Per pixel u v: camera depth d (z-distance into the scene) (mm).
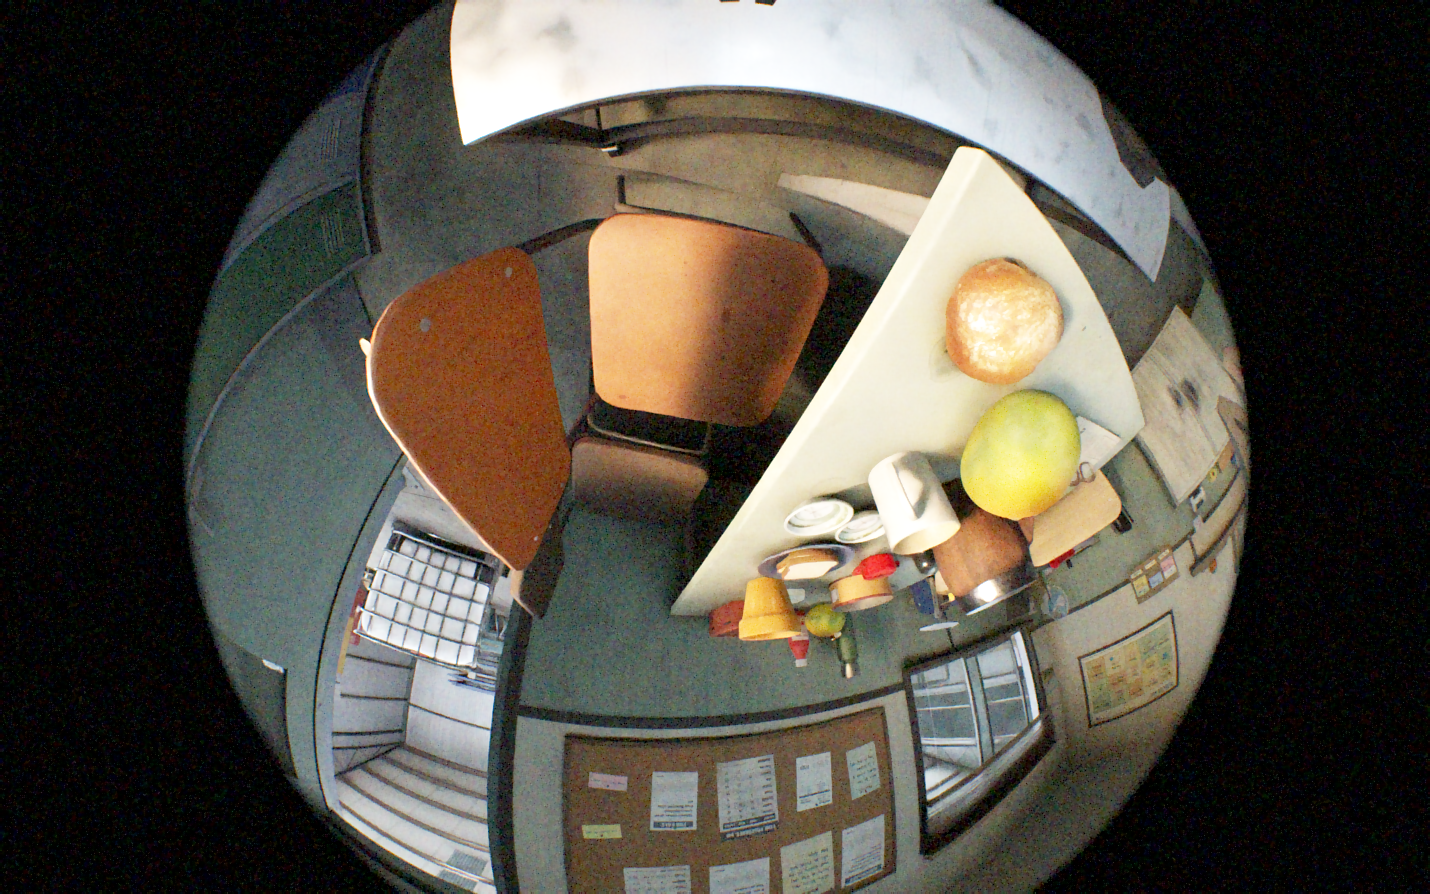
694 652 976
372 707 3680
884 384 240
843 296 855
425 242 585
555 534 647
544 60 103
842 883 439
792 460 321
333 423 627
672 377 574
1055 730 836
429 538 2414
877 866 481
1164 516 673
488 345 217
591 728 728
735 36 107
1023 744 824
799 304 460
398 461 1057
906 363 221
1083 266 574
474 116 126
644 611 1021
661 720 799
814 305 460
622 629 960
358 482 779
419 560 2118
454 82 87
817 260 400
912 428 284
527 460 339
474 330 194
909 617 1271
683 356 537
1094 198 123
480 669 6875
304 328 409
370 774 2206
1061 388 228
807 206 648
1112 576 1008
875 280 804
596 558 1091
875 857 514
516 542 344
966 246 141
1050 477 179
